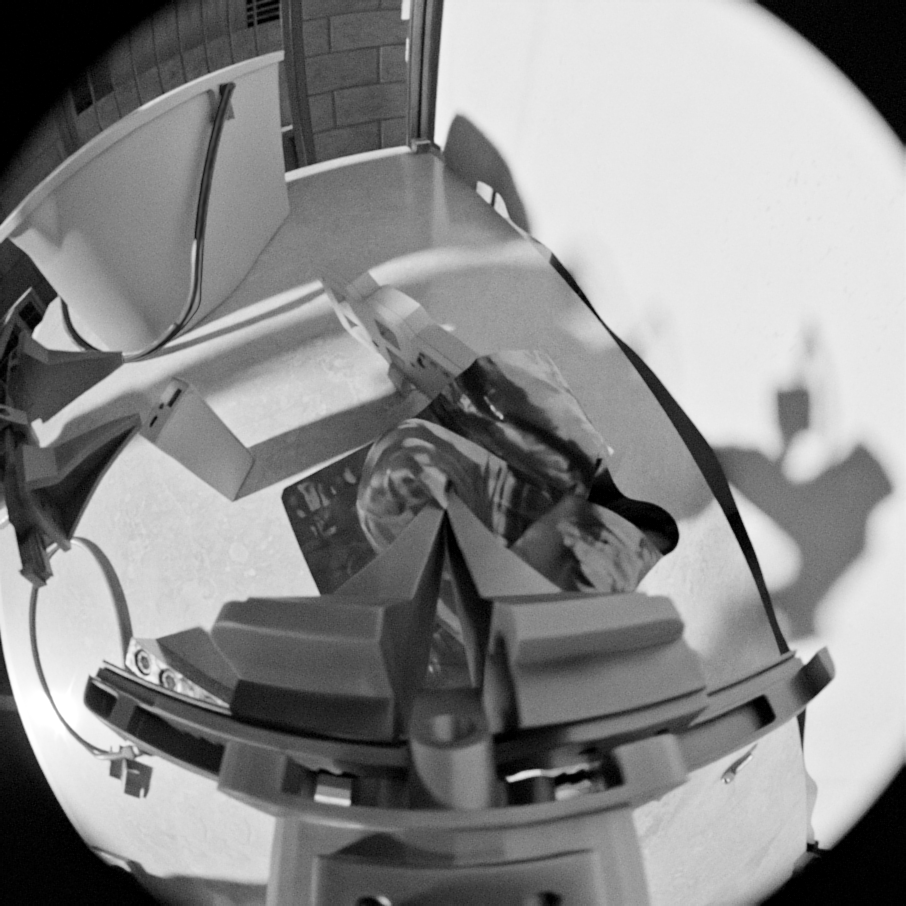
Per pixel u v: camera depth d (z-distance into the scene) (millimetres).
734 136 138
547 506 179
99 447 130
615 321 360
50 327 343
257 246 376
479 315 361
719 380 280
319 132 1120
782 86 73
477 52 295
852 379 150
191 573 238
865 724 112
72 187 109
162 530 248
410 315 221
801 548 222
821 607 195
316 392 312
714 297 245
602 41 165
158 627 215
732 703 51
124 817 106
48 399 125
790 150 108
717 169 170
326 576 247
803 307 172
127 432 145
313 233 412
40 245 124
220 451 232
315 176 492
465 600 90
